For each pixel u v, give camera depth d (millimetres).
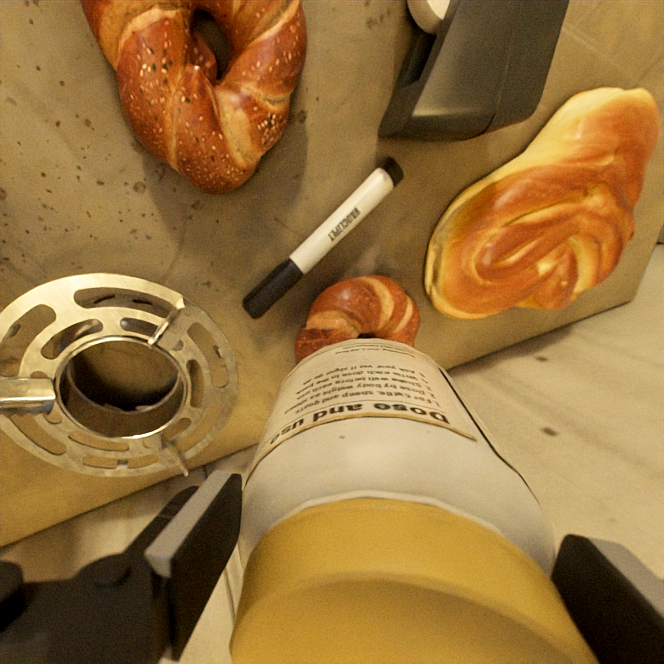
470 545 71
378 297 293
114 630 54
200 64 213
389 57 247
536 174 269
